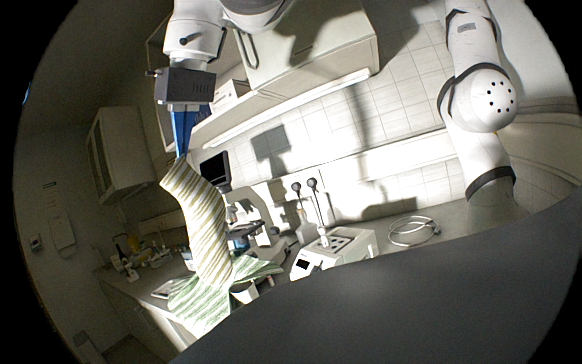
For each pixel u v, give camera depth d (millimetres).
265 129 934
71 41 546
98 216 1678
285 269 668
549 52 98
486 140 320
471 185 327
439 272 62
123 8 696
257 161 989
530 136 259
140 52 1207
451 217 587
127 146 1190
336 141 827
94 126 1094
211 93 311
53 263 985
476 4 205
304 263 531
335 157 845
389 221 759
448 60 584
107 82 1304
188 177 321
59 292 920
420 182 737
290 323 64
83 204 1531
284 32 467
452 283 54
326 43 438
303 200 945
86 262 1399
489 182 293
